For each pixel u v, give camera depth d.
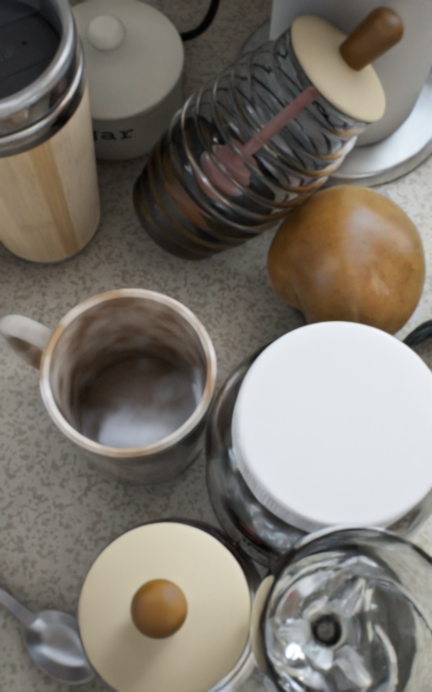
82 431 0.459
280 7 0.444
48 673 0.414
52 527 0.447
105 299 0.388
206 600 0.295
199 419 0.369
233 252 0.502
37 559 0.441
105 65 0.480
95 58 0.481
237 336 0.484
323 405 0.325
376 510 0.311
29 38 0.371
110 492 0.453
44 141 0.368
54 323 0.487
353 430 0.322
